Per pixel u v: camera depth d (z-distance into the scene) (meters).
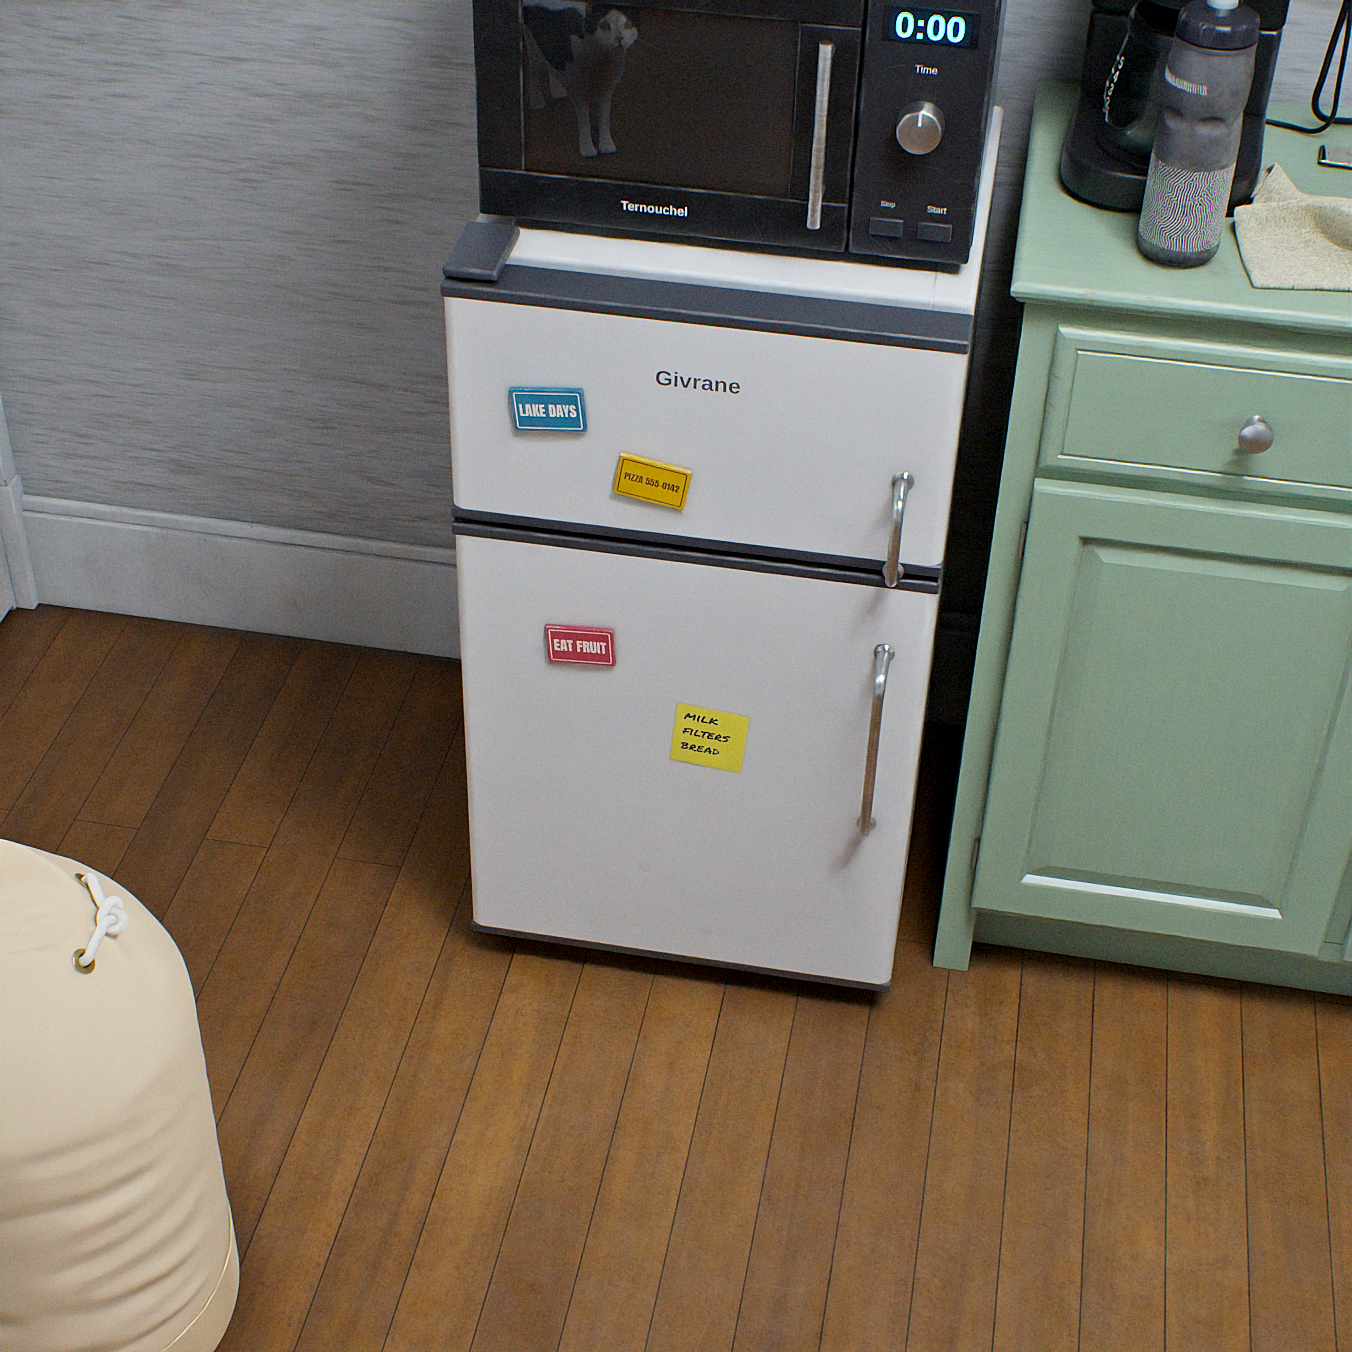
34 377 2.809
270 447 2.810
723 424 2.019
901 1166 2.299
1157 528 2.086
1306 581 2.098
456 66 2.440
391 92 2.473
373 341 2.683
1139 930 2.408
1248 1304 2.175
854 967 2.423
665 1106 2.355
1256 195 2.057
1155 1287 2.188
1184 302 1.941
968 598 2.759
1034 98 2.342
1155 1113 2.363
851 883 2.346
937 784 2.773
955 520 2.690
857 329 1.935
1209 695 2.199
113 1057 1.801
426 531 2.848
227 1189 2.256
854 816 2.286
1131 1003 2.487
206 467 2.848
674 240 2.049
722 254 2.030
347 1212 2.237
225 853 2.645
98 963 1.818
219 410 2.789
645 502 2.088
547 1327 2.136
